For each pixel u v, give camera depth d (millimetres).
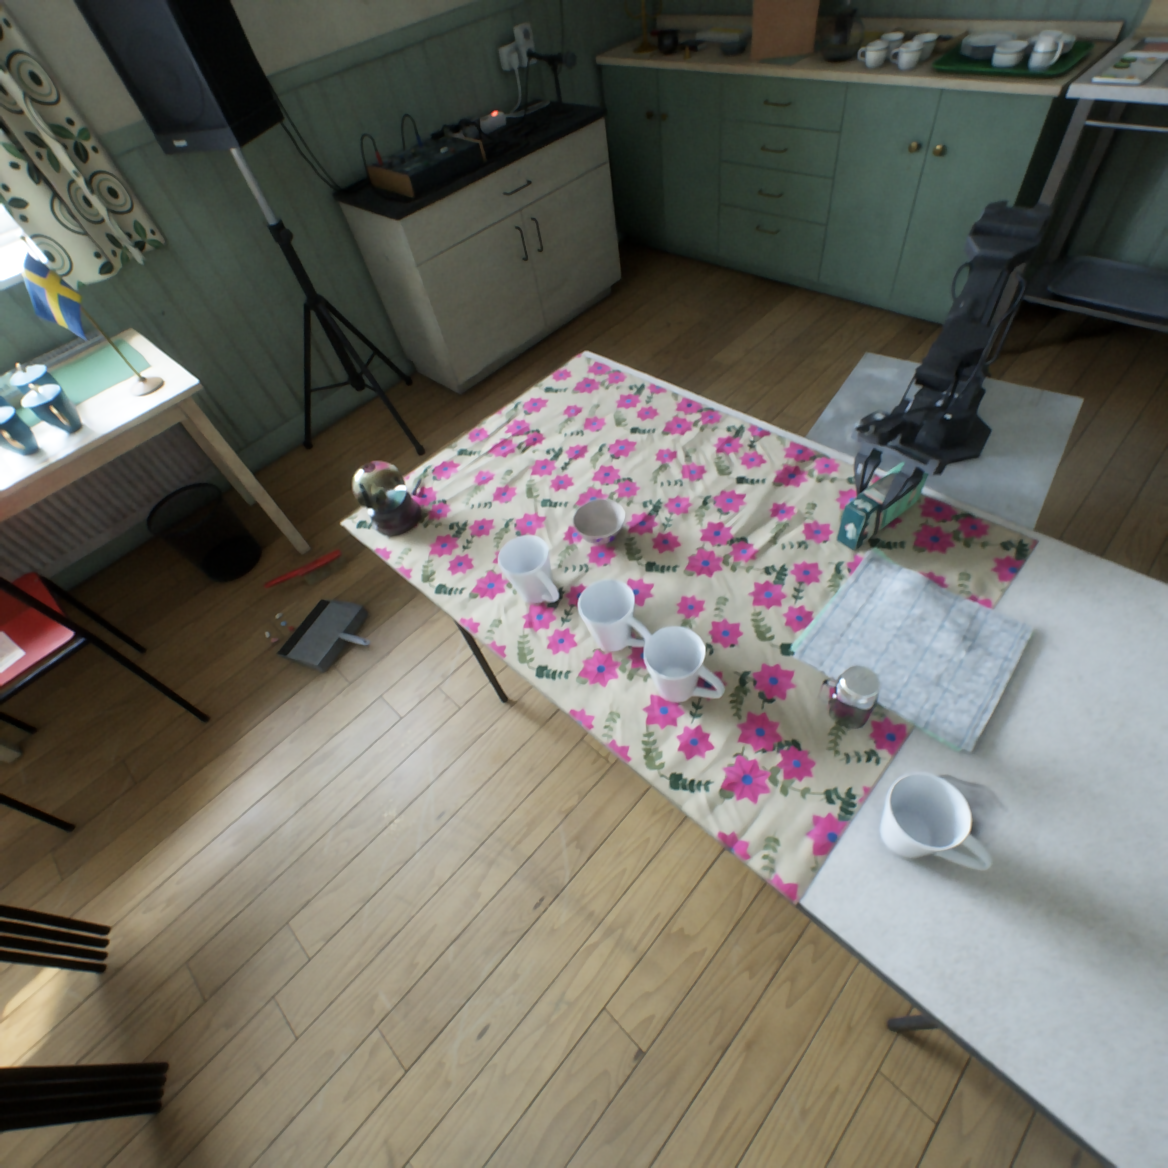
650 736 880
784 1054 1213
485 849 1538
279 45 2029
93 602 2288
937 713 836
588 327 3025
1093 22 2038
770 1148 1133
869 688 778
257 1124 1258
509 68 2566
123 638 2023
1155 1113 579
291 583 2209
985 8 2203
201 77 1631
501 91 2637
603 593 960
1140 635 874
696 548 1086
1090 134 2228
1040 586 945
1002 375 2383
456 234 2345
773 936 1339
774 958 1314
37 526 2106
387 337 2803
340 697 1878
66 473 1646
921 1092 1152
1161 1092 587
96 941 1423
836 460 1174
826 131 2404
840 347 2640
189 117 1725
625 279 3278
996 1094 1137
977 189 2189
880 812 776
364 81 2252
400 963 1405
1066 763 782
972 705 836
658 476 1214
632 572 1072
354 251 2516
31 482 1561
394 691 1865
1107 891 692
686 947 1348
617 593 957
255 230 2229
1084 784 764
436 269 2355
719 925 1366
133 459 2218
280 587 2204
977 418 1311
